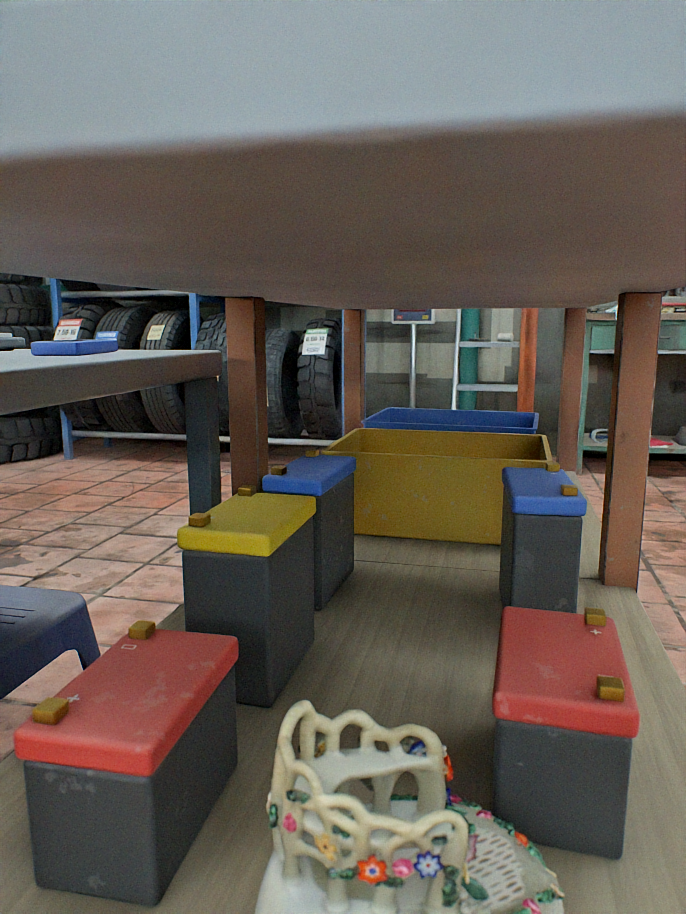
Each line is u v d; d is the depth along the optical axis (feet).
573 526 1.797
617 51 0.345
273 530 1.506
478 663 1.763
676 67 0.341
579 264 1.157
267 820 1.204
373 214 0.635
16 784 1.300
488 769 1.342
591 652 1.238
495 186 0.508
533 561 1.832
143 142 0.411
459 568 2.458
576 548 1.807
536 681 1.137
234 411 2.481
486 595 2.207
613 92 0.349
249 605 1.511
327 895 0.869
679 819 1.206
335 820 0.829
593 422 13.149
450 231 0.750
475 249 0.928
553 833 1.128
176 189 0.518
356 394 4.319
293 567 1.659
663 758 1.375
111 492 10.531
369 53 0.372
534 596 1.850
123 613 6.098
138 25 0.398
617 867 1.099
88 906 1.026
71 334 12.191
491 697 1.602
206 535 1.499
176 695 1.095
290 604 1.649
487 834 1.007
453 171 0.458
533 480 1.982
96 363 1.778
